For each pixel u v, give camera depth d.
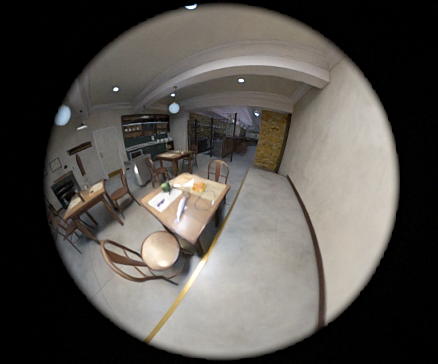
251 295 0.333
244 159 4.760
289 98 1.773
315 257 0.463
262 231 0.871
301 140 1.562
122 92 0.970
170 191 0.810
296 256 0.550
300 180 1.462
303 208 1.114
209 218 0.595
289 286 0.322
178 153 2.181
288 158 2.386
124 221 1.003
